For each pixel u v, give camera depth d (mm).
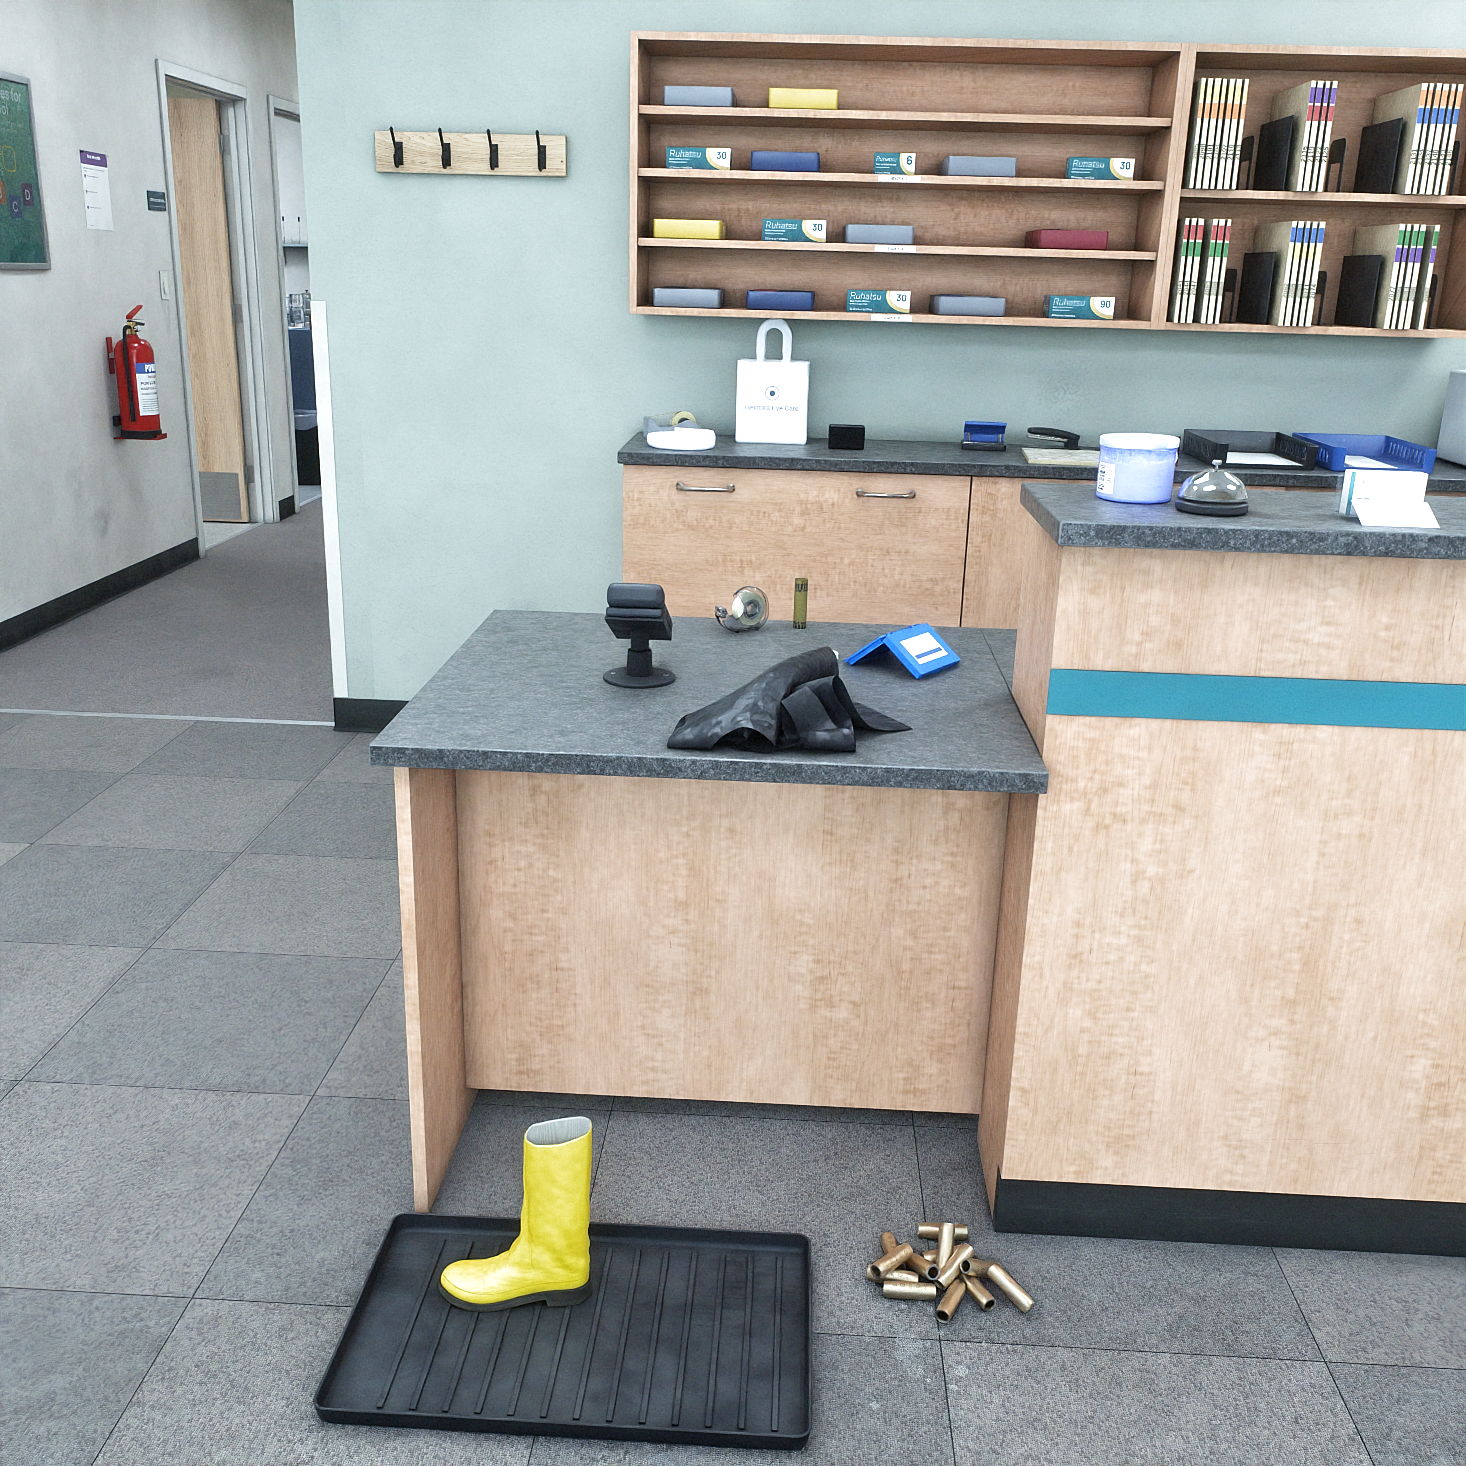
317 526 7502
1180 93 3379
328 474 4051
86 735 4174
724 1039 2290
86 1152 2246
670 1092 2324
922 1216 2150
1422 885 1910
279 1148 2270
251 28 7001
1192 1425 1772
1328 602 1803
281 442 7631
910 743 1922
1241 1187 2062
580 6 3659
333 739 4200
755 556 3623
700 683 2172
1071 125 3458
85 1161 2224
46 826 3509
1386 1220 2081
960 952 2224
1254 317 3634
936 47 3398
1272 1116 2025
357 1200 2150
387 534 4097
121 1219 2093
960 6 3617
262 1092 2420
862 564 3616
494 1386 1795
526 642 2378
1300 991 1965
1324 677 1832
